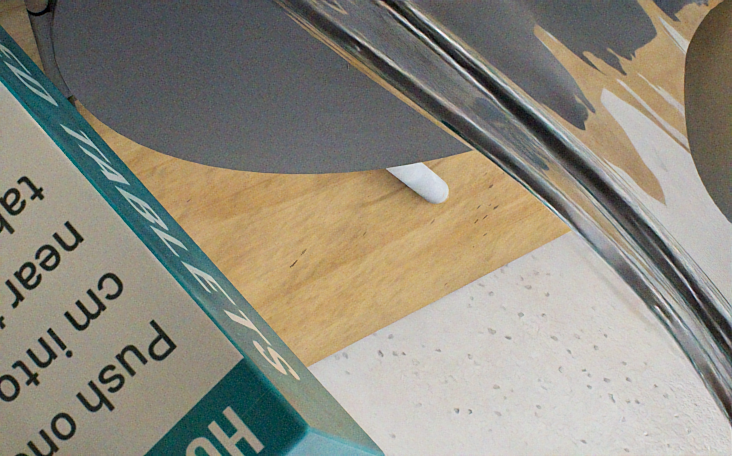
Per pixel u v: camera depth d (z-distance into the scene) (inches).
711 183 6.89
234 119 18.22
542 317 32.49
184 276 14.03
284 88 17.83
